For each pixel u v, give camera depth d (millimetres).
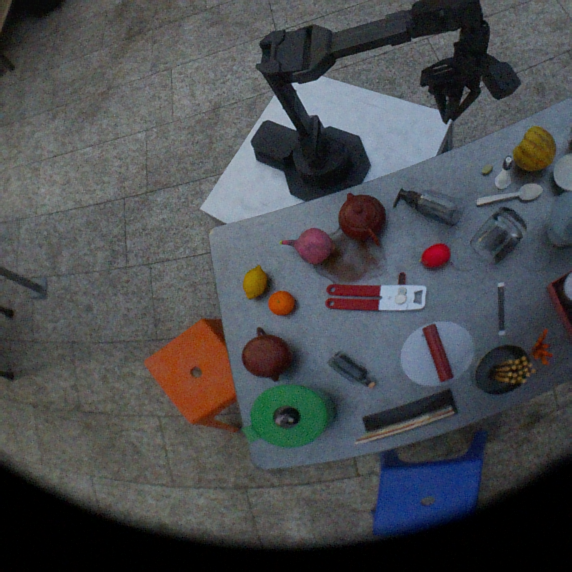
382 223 875
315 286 861
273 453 621
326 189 1094
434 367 673
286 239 949
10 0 2661
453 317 734
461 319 726
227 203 1150
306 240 865
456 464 628
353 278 851
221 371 954
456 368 658
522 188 854
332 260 890
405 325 754
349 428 631
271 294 872
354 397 677
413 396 646
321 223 952
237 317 853
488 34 682
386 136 1151
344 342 764
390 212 924
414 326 747
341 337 772
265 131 1199
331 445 612
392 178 974
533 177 866
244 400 719
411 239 871
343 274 862
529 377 591
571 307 651
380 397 663
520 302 705
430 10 704
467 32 689
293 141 1156
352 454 588
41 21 2760
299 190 1112
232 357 792
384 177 982
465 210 874
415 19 722
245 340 813
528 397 562
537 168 832
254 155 1224
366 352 737
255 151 1220
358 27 783
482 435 805
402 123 1161
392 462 712
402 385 669
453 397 619
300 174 1088
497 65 664
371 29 765
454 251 825
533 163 823
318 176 1051
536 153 818
